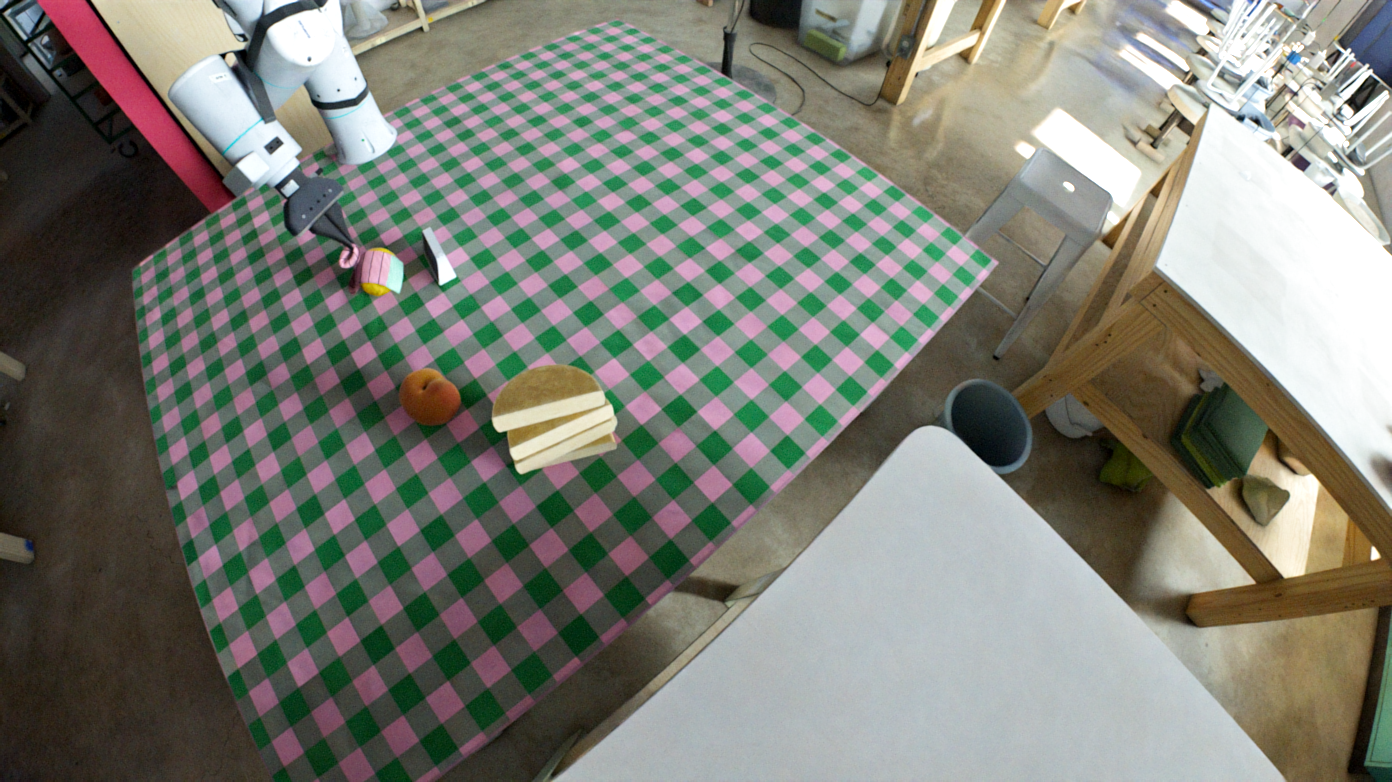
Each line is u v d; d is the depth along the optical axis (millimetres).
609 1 2950
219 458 660
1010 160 2278
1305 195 1135
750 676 457
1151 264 913
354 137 952
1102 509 1402
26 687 929
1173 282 850
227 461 659
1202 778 372
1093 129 2554
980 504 546
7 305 1671
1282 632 1155
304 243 880
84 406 1436
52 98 2817
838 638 475
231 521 615
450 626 576
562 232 896
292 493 644
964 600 492
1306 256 958
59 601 1085
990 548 520
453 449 692
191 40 1133
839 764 415
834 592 498
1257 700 1055
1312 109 2469
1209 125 1257
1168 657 447
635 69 1186
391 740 502
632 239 892
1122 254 1504
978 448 1456
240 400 711
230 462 659
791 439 717
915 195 2076
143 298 810
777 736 429
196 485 636
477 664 556
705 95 1132
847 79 2540
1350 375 757
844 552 519
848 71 2588
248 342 765
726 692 449
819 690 450
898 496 550
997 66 2823
